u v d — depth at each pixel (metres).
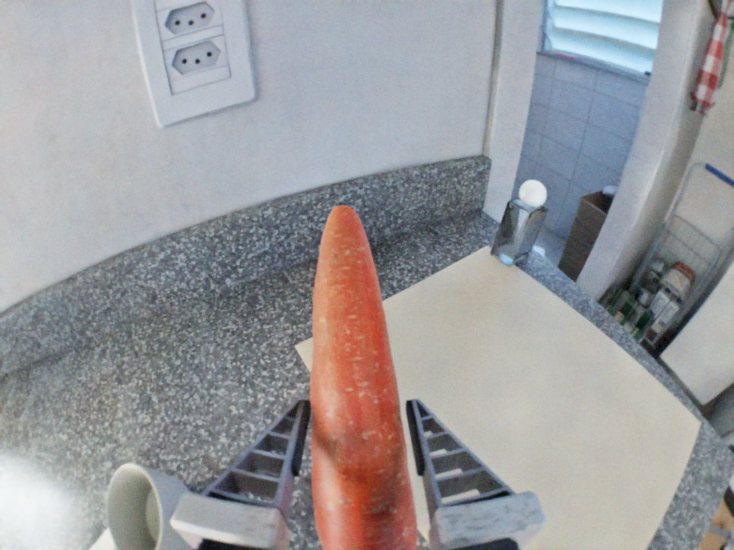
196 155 0.207
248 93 0.186
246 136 0.218
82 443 0.148
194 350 0.224
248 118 0.209
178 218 0.231
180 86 0.160
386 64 0.225
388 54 0.220
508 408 0.177
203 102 0.175
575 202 1.630
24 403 0.159
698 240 0.928
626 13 0.826
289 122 0.226
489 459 0.154
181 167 0.207
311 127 0.237
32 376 0.183
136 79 0.147
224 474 0.069
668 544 0.082
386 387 0.101
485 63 0.258
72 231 0.181
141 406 0.182
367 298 0.112
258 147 0.228
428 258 0.300
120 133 0.164
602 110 1.207
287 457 0.078
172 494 0.112
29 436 0.137
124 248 0.219
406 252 0.308
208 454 0.162
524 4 0.210
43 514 0.094
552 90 1.446
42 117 0.117
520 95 0.287
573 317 0.229
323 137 0.248
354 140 0.262
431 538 0.060
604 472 0.132
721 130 0.636
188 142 0.198
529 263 0.289
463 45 0.236
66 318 0.199
